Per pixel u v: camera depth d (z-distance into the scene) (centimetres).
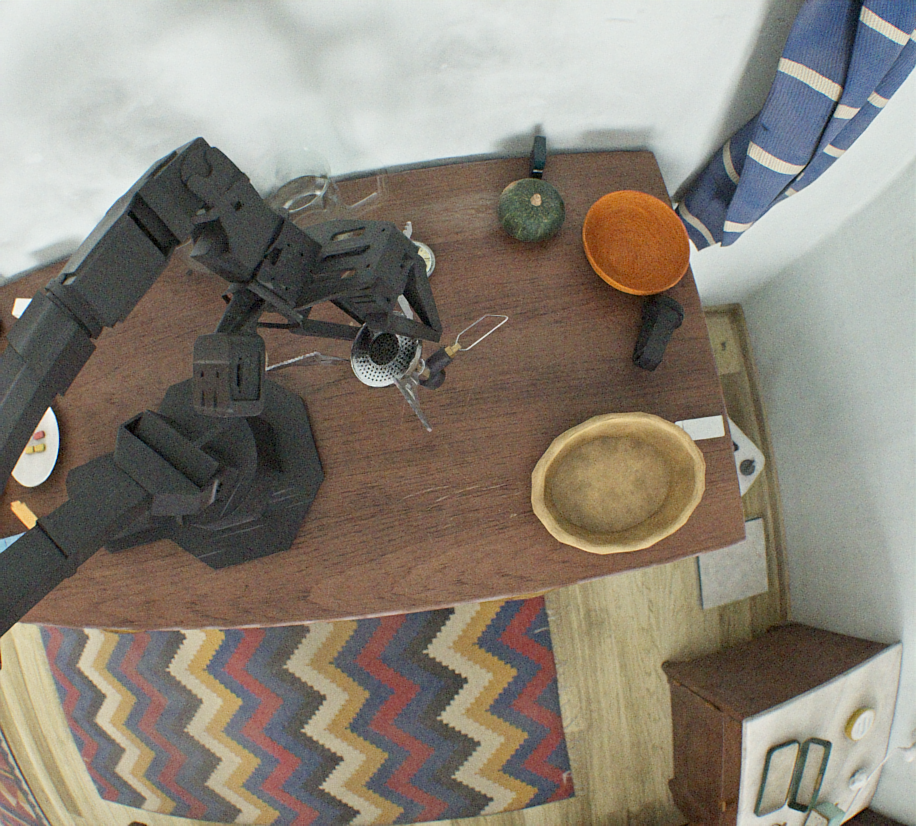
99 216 61.8
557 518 59.2
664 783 134.5
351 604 60.2
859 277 96.0
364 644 140.5
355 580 60.6
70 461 61.9
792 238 106.6
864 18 28.5
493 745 136.4
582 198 67.9
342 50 46.4
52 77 34.9
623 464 62.1
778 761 79.9
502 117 61.9
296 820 130.8
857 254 94.8
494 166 68.4
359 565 60.9
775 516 143.6
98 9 29.7
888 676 82.4
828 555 119.1
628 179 68.5
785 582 138.8
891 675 82.4
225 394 32.6
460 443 63.1
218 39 40.3
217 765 133.1
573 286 66.0
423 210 67.3
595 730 137.7
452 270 66.1
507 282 66.0
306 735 135.9
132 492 42.5
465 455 62.9
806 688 88.0
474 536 61.6
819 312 113.9
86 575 59.7
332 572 60.7
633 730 137.6
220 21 38.0
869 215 87.2
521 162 68.5
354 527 61.5
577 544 56.5
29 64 31.1
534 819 132.8
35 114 38.5
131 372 63.8
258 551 60.0
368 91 53.5
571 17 45.5
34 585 30.9
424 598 60.4
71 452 62.1
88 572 59.8
